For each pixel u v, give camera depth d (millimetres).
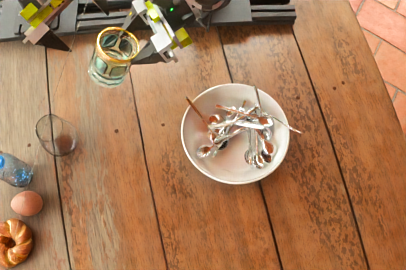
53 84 1011
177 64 1033
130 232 892
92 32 1056
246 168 932
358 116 994
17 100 995
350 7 1107
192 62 1035
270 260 875
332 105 1002
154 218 904
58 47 741
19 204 850
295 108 998
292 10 1055
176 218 904
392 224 903
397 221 905
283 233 896
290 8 1051
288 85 1019
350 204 924
